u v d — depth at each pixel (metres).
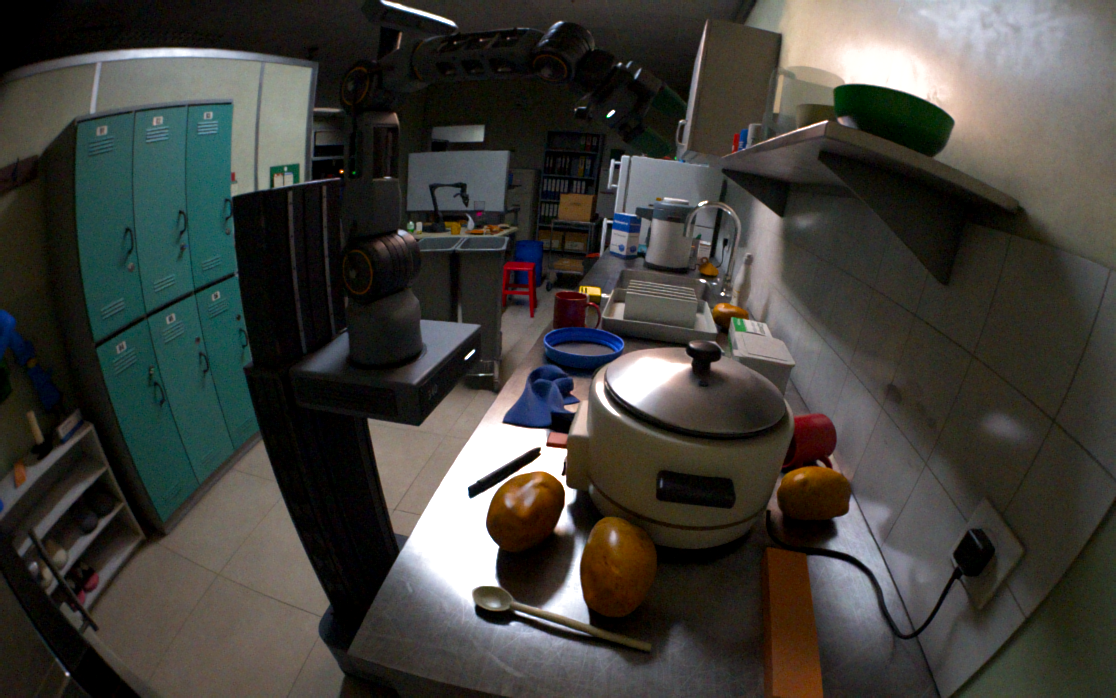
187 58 0.833
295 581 1.314
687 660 0.418
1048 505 0.298
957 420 0.453
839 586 0.523
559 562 0.507
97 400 0.881
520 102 5.698
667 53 3.884
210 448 1.529
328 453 0.831
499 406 0.784
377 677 0.995
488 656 0.388
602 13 2.808
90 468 0.884
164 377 1.182
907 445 0.557
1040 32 0.220
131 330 0.949
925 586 0.464
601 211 6.377
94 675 0.107
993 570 0.349
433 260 2.191
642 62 4.374
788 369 1.103
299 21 1.934
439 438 2.226
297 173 2.113
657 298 1.237
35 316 0.540
